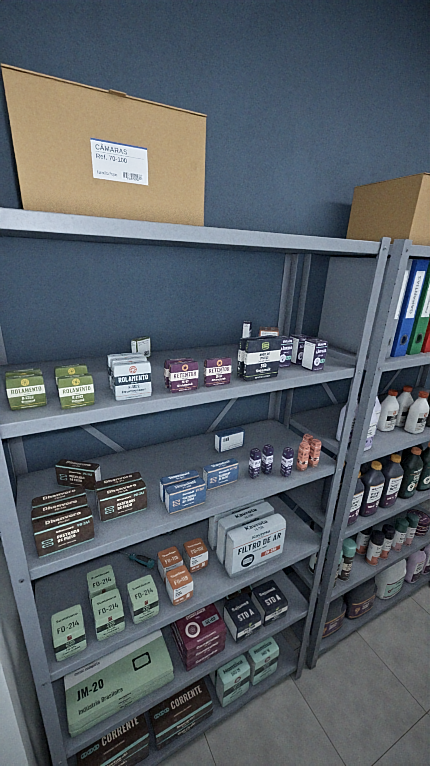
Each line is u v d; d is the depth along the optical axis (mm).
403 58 1201
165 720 1275
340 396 1669
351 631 1702
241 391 847
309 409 1592
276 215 1170
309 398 1567
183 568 1081
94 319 1001
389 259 1046
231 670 1377
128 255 986
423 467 1572
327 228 1291
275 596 1372
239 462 1153
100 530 847
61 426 661
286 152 1111
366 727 1425
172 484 935
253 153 1060
